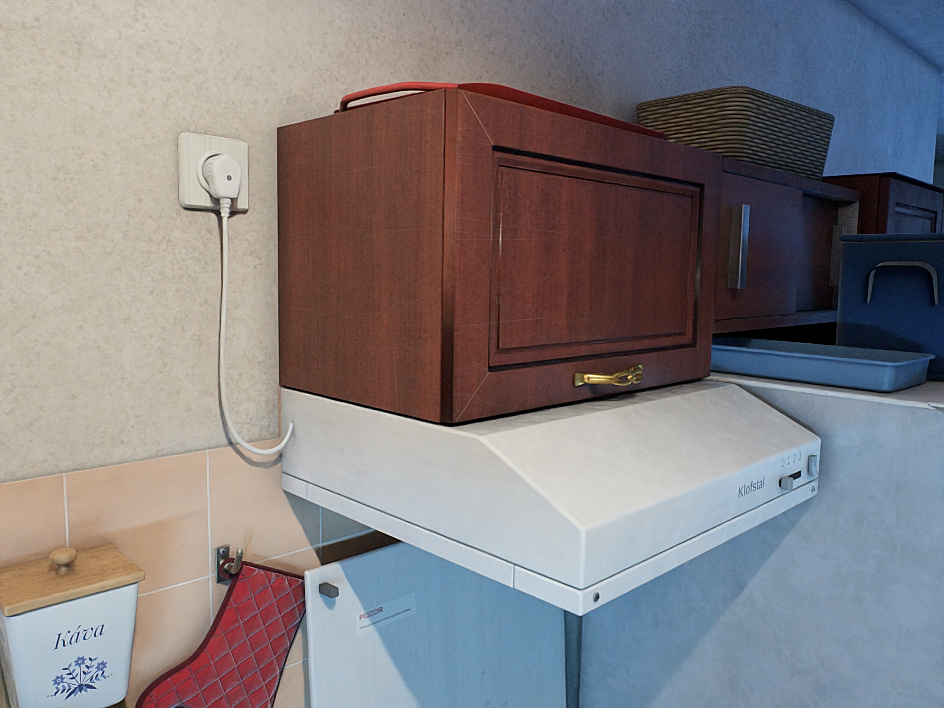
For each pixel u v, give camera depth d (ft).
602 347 2.857
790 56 6.091
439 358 2.335
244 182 2.831
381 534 3.480
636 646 3.924
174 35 2.629
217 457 2.871
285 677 3.179
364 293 2.591
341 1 3.092
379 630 3.251
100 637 2.308
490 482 2.206
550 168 2.550
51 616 2.191
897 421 2.960
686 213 3.203
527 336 2.548
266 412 3.024
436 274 2.320
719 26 5.252
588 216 2.725
